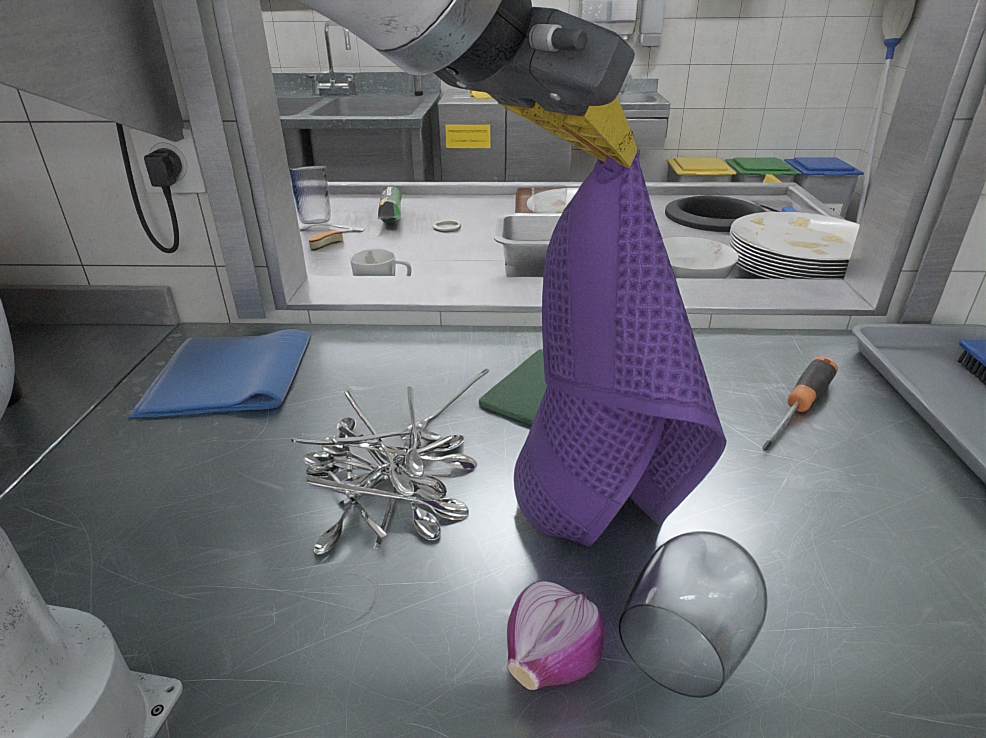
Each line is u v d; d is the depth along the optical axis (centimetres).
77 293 94.1
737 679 46.6
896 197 86.6
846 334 91.7
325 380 82.5
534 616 45.6
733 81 312.6
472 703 45.3
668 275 42.8
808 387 75.3
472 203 158.3
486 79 31.1
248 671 47.5
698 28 301.5
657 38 295.9
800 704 45.0
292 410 76.7
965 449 64.9
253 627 50.8
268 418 75.3
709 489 64.1
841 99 314.8
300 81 318.0
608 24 291.7
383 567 55.9
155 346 91.1
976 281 88.9
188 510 62.2
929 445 69.7
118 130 80.8
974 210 80.7
